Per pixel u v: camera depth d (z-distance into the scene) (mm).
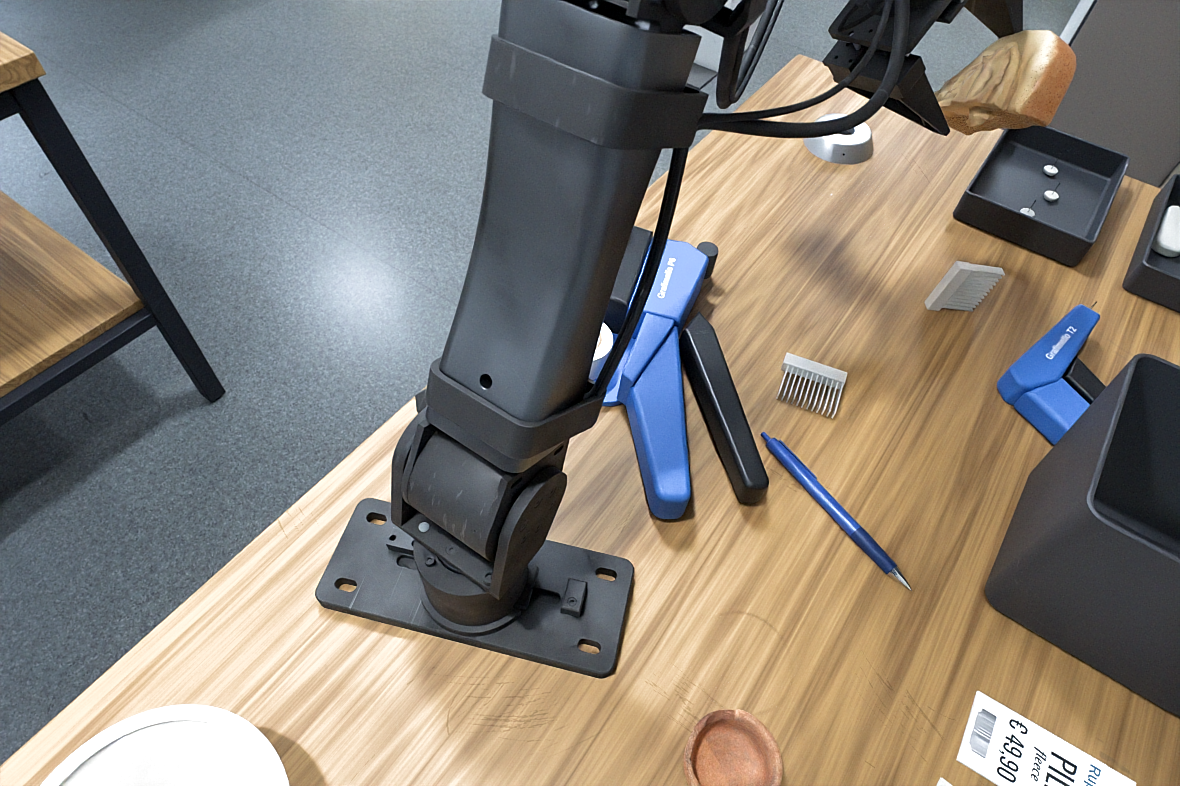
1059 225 704
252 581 454
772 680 432
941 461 533
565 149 261
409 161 2186
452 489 344
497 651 433
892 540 492
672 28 246
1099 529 365
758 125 296
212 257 1898
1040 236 668
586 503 498
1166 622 380
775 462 526
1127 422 464
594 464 518
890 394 569
